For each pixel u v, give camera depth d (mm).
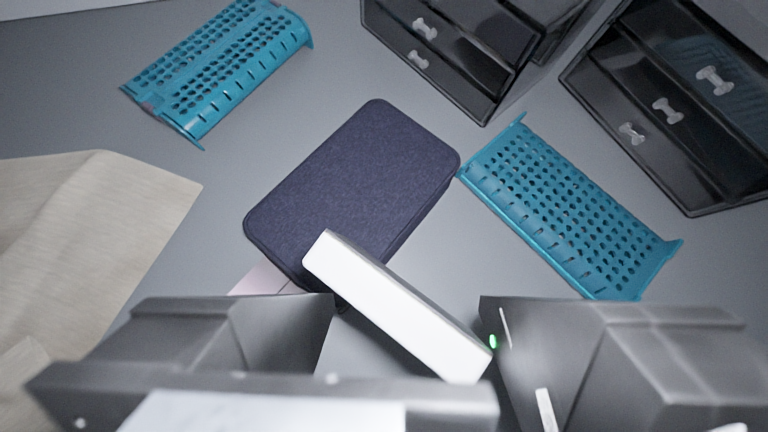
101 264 270
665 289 289
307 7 393
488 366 259
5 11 352
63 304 257
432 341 122
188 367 51
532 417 86
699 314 54
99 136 315
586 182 284
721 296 290
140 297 263
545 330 77
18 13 357
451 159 291
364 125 299
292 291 271
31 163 299
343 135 294
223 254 280
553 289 284
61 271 266
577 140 343
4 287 252
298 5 394
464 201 310
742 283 295
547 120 351
